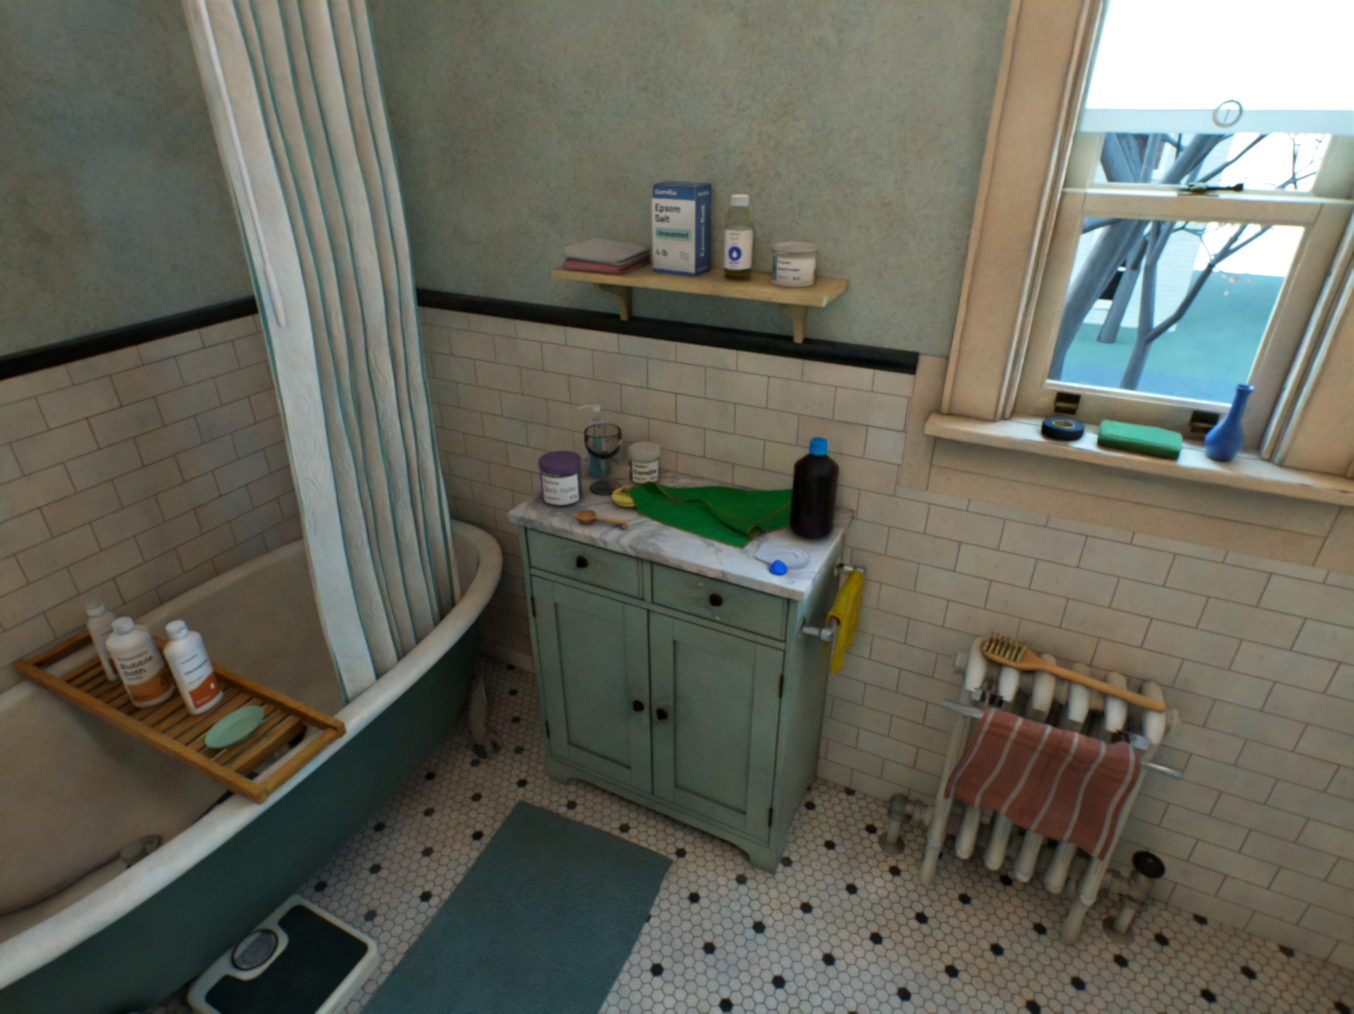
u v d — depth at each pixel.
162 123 1.703
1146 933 1.729
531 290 1.871
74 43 1.529
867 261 1.481
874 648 1.856
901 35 1.295
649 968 1.668
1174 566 1.456
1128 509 1.448
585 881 1.847
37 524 1.641
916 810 1.832
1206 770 1.605
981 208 1.327
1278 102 1.128
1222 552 1.407
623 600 1.686
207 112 1.784
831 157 1.429
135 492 1.809
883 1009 1.590
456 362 2.073
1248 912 1.705
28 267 1.540
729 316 1.663
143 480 1.820
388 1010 1.587
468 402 2.118
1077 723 1.470
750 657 1.587
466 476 2.253
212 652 1.935
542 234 1.788
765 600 1.501
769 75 1.416
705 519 1.675
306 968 1.605
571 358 1.891
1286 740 1.502
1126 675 1.594
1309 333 1.230
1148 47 1.167
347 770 1.609
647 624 1.685
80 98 1.557
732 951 1.700
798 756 1.819
